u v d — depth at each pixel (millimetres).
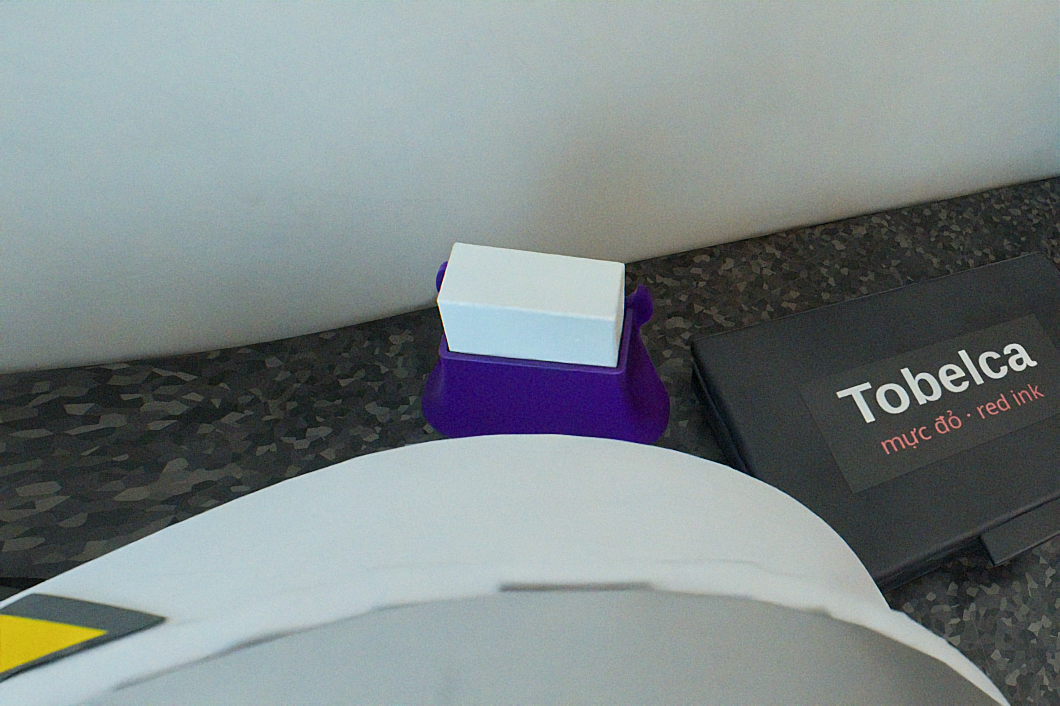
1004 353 238
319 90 154
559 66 177
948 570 218
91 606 65
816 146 238
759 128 222
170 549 71
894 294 236
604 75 185
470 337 155
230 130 154
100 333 178
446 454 82
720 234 248
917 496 206
